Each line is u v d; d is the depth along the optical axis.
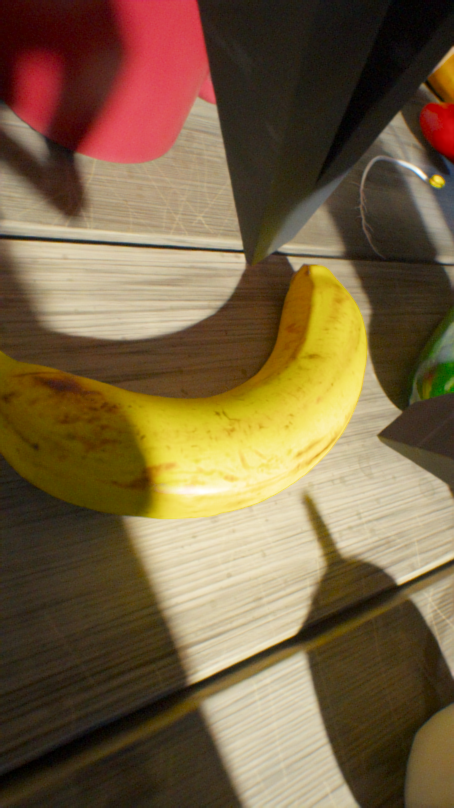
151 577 0.136
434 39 0.054
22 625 0.118
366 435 0.198
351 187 0.273
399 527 0.186
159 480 0.119
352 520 0.177
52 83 0.165
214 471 0.125
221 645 0.137
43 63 0.161
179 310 0.180
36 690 0.114
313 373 0.155
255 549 0.154
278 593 0.152
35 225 0.167
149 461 0.119
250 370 0.184
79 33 0.150
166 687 0.127
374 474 0.191
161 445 0.121
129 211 0.189
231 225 0.213
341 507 0.177
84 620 0.124
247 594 0.147
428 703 0.161
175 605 0.136
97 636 0.124
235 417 0.134
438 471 0.074
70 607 0.124
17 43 0.160
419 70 0.059
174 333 0.174
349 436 0.194
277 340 0.179
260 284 0.206
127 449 0.118
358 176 0.282
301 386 0.150
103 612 0.127
